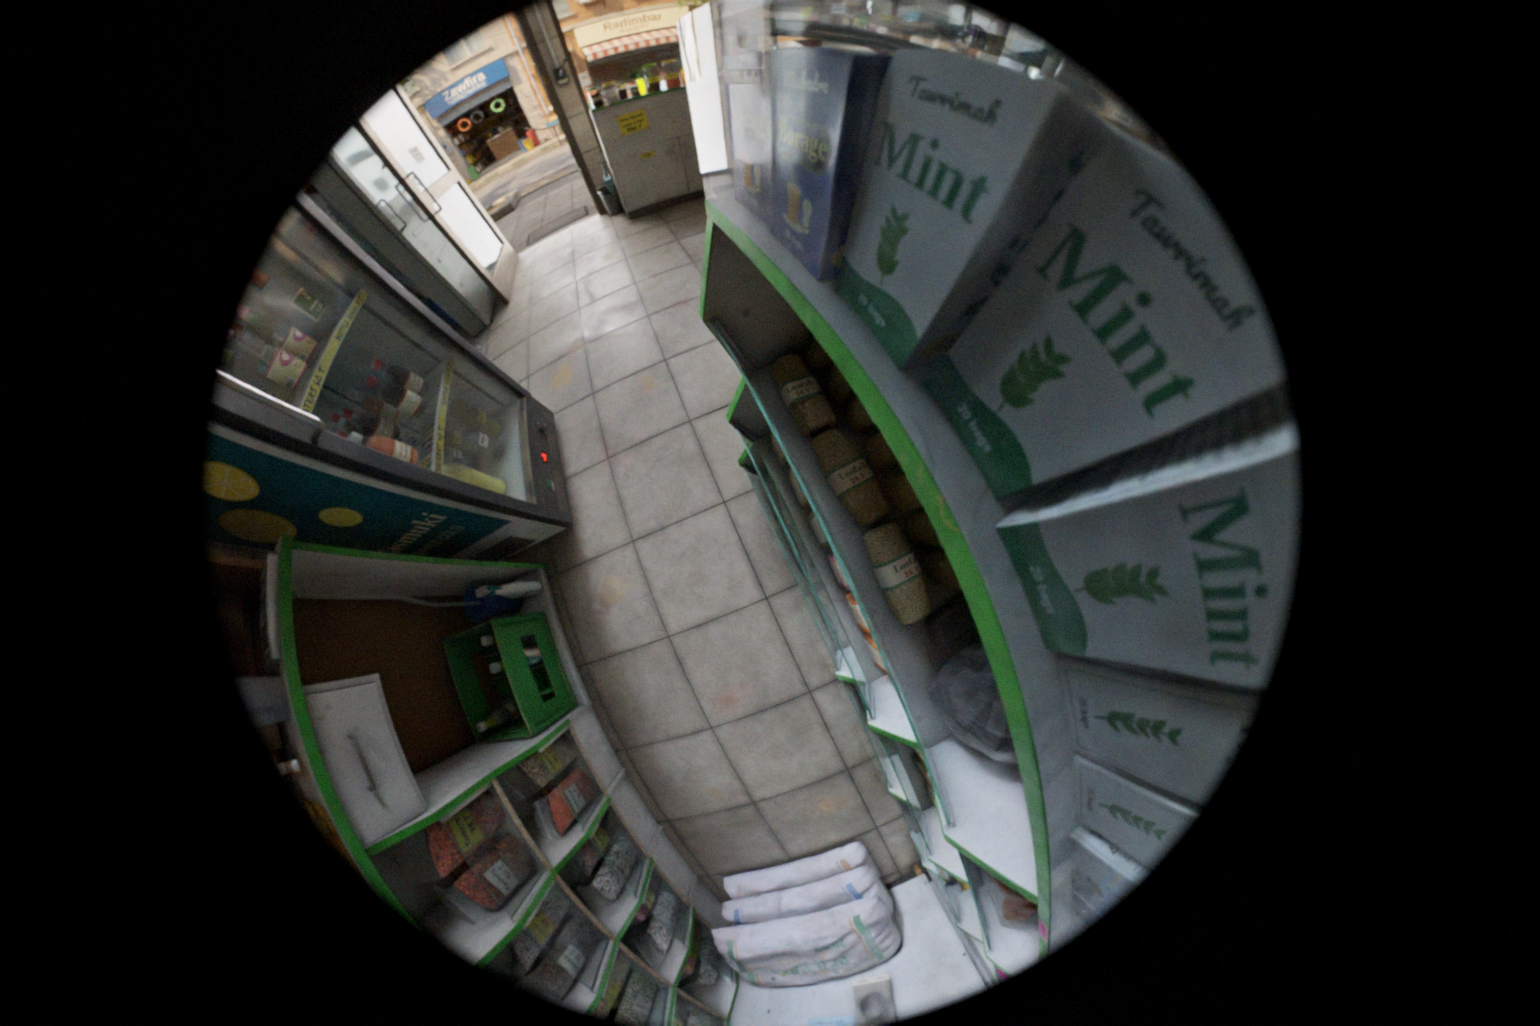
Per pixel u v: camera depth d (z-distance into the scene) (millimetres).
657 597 992
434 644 627
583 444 1161
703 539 1038
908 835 676
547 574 1026
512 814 344
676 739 855
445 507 531
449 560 581
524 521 816
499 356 1371
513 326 1437
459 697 601
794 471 279
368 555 342
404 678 462
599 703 893
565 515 1001
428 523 536
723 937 347
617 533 1056
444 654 648
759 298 326
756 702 886
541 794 576
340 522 316
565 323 1384
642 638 956
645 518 1066
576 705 821
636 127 997
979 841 133
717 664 926
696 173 1489
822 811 749
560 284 1510
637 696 901
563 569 1029
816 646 927
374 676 262
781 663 918
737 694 896
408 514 461
